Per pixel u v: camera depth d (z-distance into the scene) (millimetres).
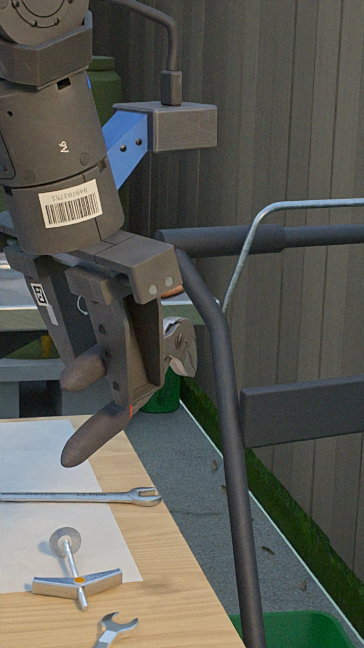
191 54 3740
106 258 554
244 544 991
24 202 568
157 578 688
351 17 2443
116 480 836
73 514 775
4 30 515
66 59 536
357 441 2460
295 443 2872
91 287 567
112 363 603
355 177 2425
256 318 3147
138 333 612
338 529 2585
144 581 684
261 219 1049
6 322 1288
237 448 1015
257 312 3136
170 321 708
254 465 3151
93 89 3210
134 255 549
